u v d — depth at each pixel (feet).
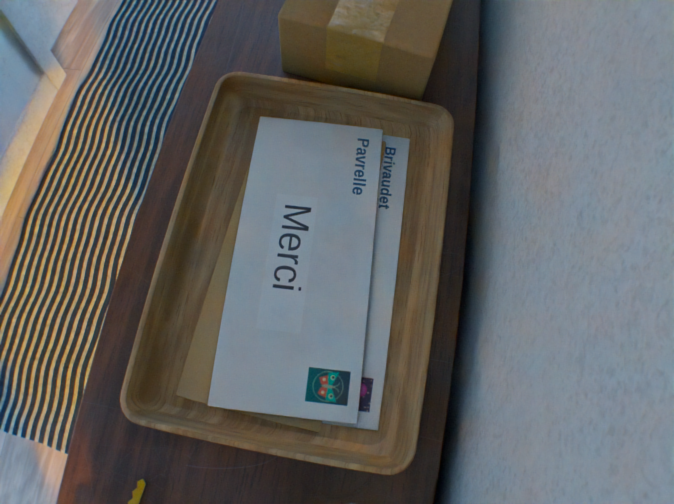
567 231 0.762
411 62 1.194
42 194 4.168
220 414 1.080
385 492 1.049
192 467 1.052
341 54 1.249
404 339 1.146
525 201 0.985
